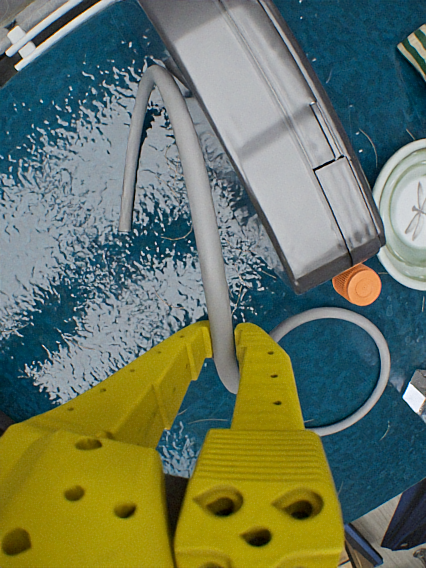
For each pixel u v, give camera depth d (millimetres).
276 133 108
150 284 227
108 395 84
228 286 230
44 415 75
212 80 102
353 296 151
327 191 114
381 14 186
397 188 209
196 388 249
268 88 104
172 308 232
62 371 240
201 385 248
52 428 69
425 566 1712
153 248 221
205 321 119
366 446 276
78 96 193
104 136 201
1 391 243
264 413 74
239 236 222
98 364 240
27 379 241
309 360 248
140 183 210
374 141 210
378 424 270
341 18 186
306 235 117
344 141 111
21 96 190
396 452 281
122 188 206
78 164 205
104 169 207
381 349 243
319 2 183
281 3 183
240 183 116
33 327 231
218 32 98
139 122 185
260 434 56
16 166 202
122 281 226
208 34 98
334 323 242
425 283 214
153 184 211
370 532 1674
